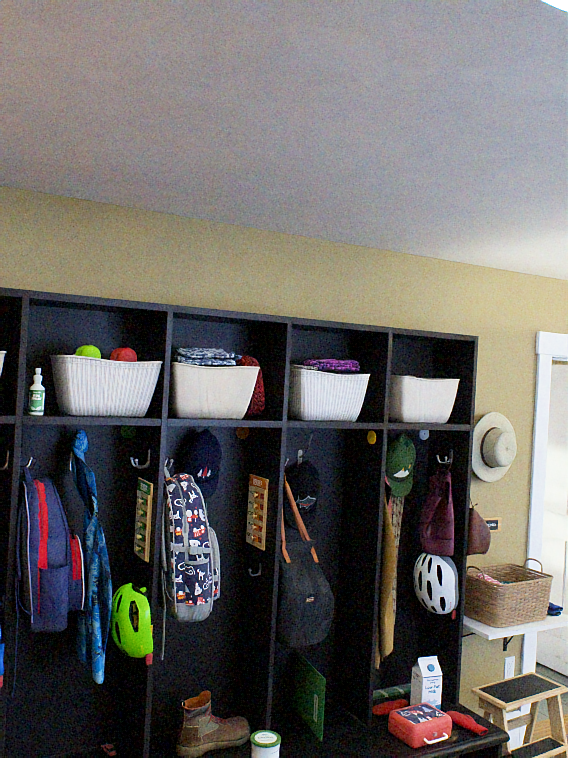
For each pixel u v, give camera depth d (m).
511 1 1.099
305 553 2.803
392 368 3.235
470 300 3.466
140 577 2.539
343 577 3.082
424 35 1.220
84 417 2.302
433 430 3.324
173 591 2.404
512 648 3.662
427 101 1.504
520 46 1.241
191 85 1.488
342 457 3.113
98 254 2.584
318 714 2.775
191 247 2.758
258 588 2.757
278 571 2.664
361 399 2.857
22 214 2.454
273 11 1.168
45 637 2.517
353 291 3.131
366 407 2.997
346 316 3.116
